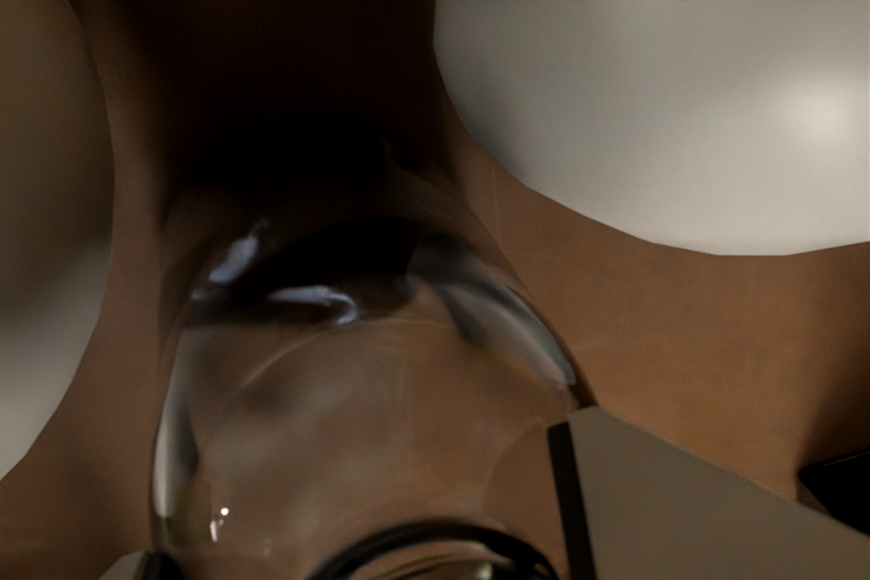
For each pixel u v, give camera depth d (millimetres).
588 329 171
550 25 103
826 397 184
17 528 164
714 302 174
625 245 167
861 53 95
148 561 93
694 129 102
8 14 98
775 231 111
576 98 105
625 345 173
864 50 95
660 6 97
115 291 155
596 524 75
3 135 96
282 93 150
